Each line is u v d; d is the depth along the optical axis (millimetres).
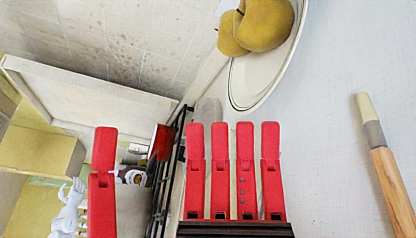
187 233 147
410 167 133
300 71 252
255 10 245
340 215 166
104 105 922
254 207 172
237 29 273
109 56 743
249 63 371
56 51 753
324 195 184
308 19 262
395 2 166
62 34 670
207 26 574
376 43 173
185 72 775
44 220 3916
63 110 1033
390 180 132
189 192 181
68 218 1135
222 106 564
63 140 1744
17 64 677
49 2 565
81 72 859
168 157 850
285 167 237
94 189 147
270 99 297
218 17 544
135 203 960
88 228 140
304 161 213
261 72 323
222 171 187
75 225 1154
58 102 952
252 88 338
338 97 194
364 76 176
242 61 393
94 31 642
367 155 158
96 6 559
